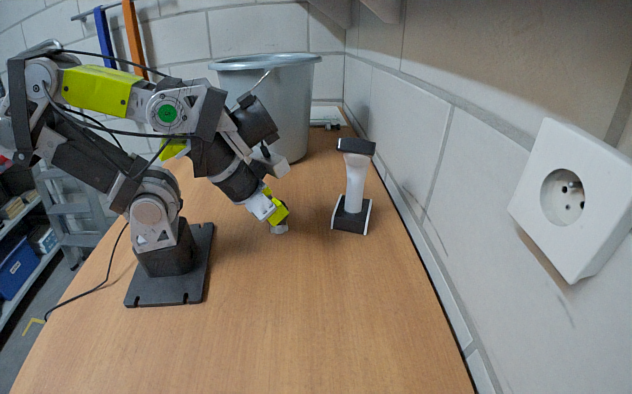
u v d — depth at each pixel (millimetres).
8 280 1050
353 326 321
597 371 111
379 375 267
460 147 311
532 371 176
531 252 196
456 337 318
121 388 238
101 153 248
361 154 367
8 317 977
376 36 615
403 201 528
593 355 118
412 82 441
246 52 1059
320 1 834
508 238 228
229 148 329
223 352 291
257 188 376
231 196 367
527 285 199
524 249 205
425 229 426
